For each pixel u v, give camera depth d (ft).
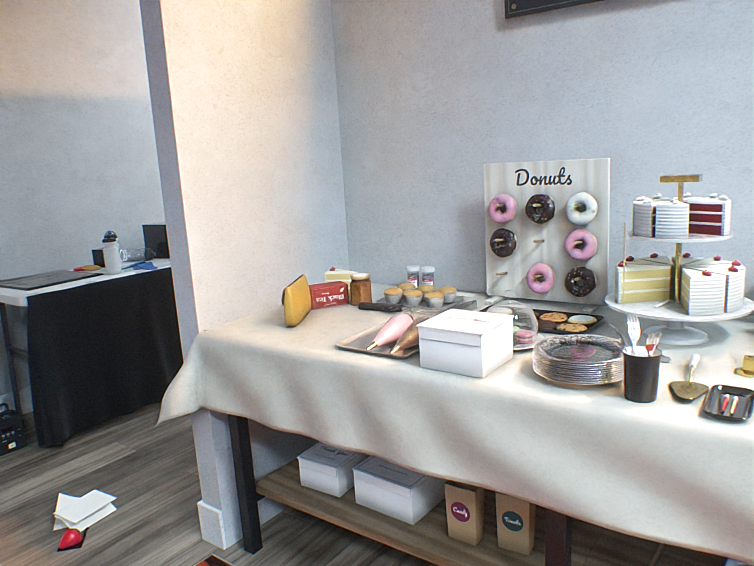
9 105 10.009
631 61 5.351
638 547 4.903
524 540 4.892
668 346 4.502
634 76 5.361
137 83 11.897
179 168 5.640
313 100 7.049
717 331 4.778
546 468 3.789
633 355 3.643
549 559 4.160
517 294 6.148
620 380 3.908
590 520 3.665
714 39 4.933
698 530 3.329
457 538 5.173
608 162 5.364
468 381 4.114
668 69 5.186
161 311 10.354
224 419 6.296
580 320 5.173
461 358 4.173
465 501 5.031
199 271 5.911
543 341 4.233
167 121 5.610
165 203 5.875
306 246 7.130
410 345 4.761
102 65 11.281
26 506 7.473
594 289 5.664
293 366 5.059
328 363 4.825
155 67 5.564
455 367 4.217
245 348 5.408
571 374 3.781
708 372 3.938
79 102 10.981
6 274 10.174
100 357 9.492
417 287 6.911
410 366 4.450
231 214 6.185
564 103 5.780
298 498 5.994
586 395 3.710
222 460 6.309
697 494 3.276
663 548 4.865
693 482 3.272
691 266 4.590
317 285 6.498
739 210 5.075
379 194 7.298
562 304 5.940
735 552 3.229
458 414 4.133
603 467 3.600
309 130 7.031
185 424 9.725
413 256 7.180
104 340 9.527
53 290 8.871
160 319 10.345
